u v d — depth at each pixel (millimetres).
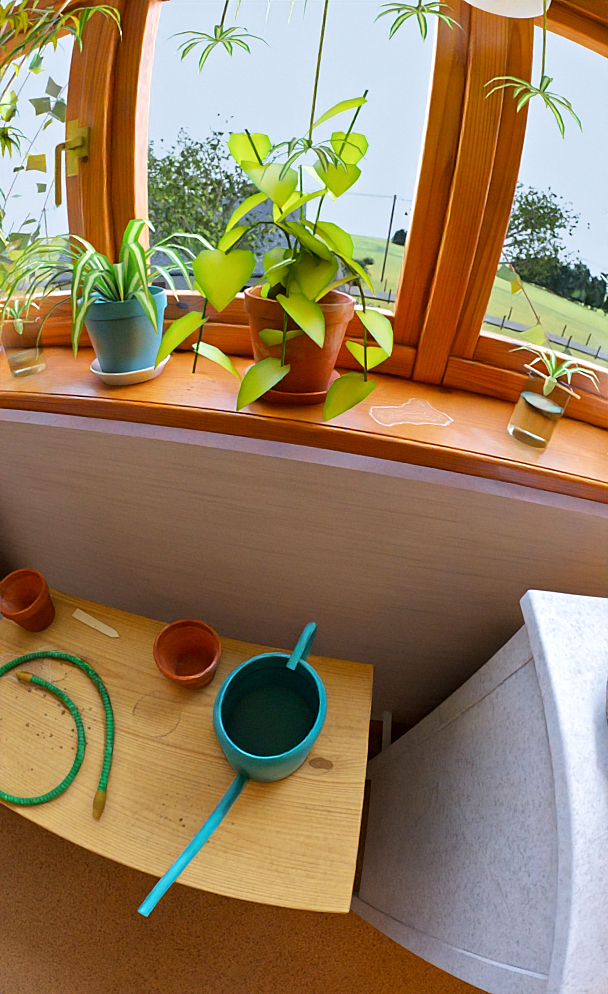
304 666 366
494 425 458
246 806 349
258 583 625
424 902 346
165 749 390
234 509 519
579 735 236
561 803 203
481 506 445
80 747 362
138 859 281
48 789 318
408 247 432
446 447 401
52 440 491
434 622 624
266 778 341
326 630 692
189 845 239
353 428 408
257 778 345
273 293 398
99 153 360
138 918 550
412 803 545
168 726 413
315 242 317
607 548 451
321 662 506
